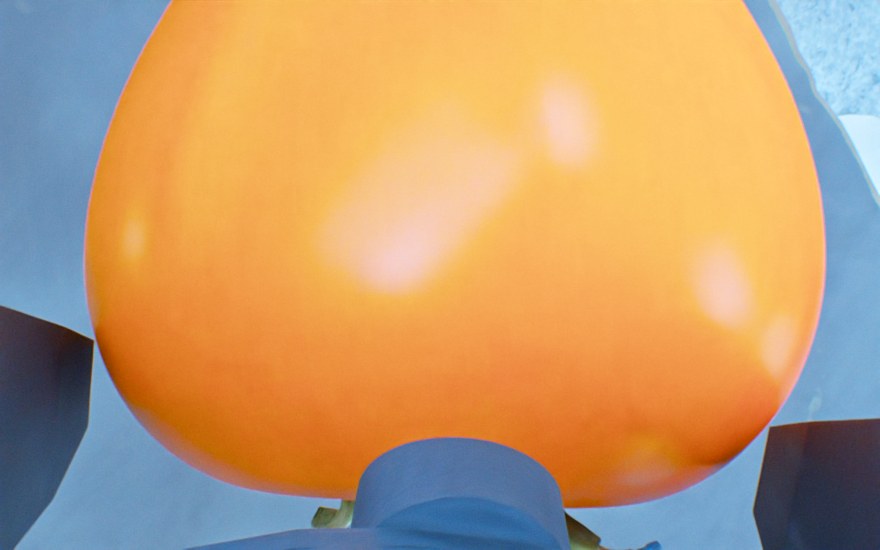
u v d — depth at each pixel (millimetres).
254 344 131
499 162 127
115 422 239
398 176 127
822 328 315
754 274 134
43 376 143
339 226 127
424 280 126
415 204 127
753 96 138
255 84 133
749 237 134
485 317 127
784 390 145
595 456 134
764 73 142
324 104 130
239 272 130
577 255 127
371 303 127
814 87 299
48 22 220
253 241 130
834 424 141
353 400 130
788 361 142
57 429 149
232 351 132
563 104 129
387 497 64
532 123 128
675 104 132
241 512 254
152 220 136
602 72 131
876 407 329
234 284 130
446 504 61
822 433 144
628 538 300
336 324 128
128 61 227
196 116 136
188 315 134
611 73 131
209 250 132
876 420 133
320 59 132
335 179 128
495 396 129
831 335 316
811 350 314
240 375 132
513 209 127
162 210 136
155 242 136
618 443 134
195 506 250
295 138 130
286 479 140
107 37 225
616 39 132
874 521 131
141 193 139
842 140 306
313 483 139
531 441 131
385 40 131
